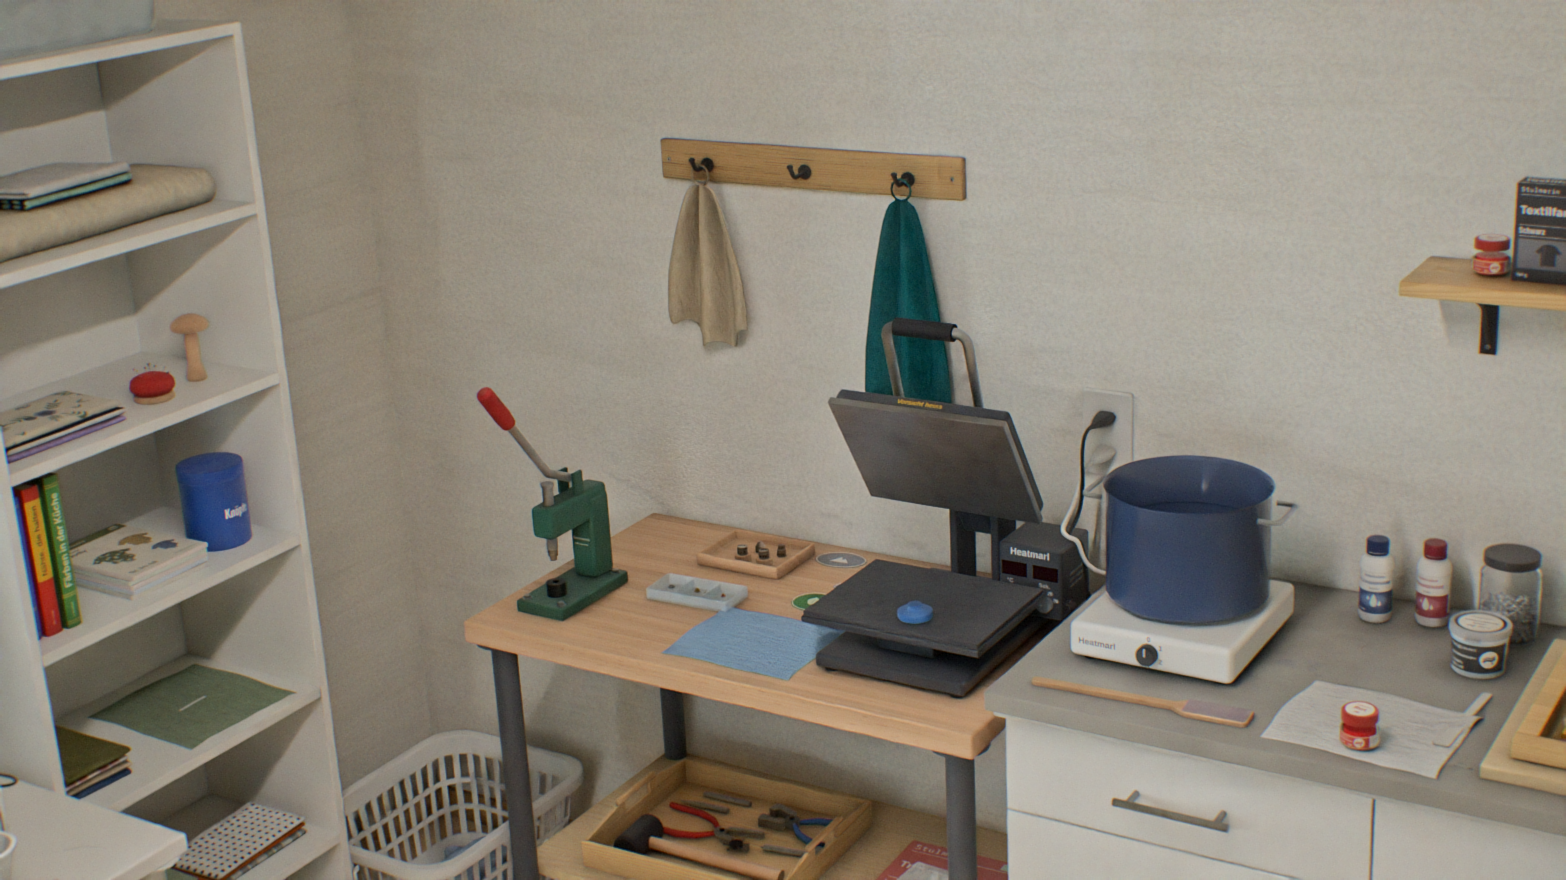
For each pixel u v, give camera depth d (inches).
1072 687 114.99
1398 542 124.48
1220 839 112.30
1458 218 116.88
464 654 170.56
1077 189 128.85
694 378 149.30
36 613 123.09
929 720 119.63
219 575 132.58
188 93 131.64
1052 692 115.19
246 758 148.59
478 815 169.27
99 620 125.94
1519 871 103.59
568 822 169.35
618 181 147.70
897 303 136.87
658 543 148.33
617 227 148.97
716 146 141.46
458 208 156.51
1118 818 115.42
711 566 143.48
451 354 161.35
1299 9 118.18
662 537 149.41
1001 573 130.25
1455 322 118.72
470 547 166.51
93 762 128.67
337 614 163.78
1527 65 112.47
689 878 138.35
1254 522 115.26
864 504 144.59
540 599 137.41
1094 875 117.43
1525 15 111.77
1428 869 106.23
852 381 142.08
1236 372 126.81
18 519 121.10
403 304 162.51
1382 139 117.85
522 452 160.42
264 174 151.27
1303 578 128.49
